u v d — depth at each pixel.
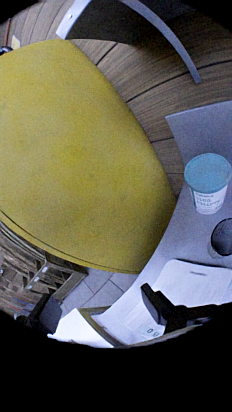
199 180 0.181
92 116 0.248
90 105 0.244
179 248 0.190
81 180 0.227
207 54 0.083
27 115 0.158
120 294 0.595
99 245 0.241
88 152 0.239
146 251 0.369
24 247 0.754
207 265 0.109
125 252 0.295
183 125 0.253
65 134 0.208
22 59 0.118
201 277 0.090
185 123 0.244
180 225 0.237
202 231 0.181
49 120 0.187
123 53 0.192
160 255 0.206
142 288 0.051
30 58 0.132
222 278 0.053
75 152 0.221
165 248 0.213
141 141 0.355
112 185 0.275
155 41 0.127
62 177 0.203
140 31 0.106
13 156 0.145
